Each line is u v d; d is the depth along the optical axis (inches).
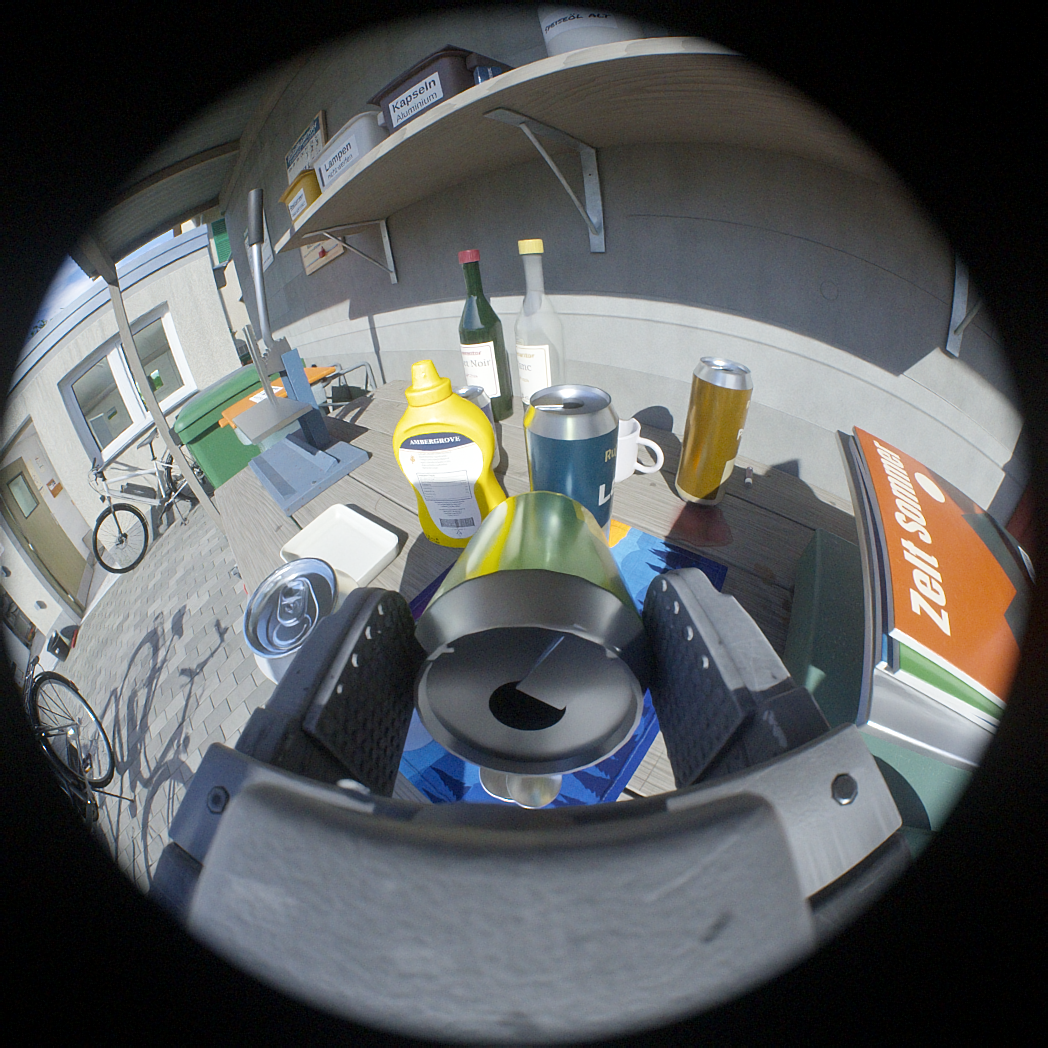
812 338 10.47
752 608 10.17
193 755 30.37
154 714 34.11
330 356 42.36
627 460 14.95
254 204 9.99
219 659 45.92
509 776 7.01
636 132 7.19
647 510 14.63
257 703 39.98
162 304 55.07
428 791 7.25
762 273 10.22
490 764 3.12
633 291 15.47
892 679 2.37
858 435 6.13
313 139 14.55
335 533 15.80
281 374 19.71
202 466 35.23
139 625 51.67
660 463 14.47
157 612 55.19
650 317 15.94
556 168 9.46
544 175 12.62
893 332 6.68
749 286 11.16
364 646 2.56
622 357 18.79
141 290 42.90
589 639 2.45
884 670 2.50
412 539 14.98
